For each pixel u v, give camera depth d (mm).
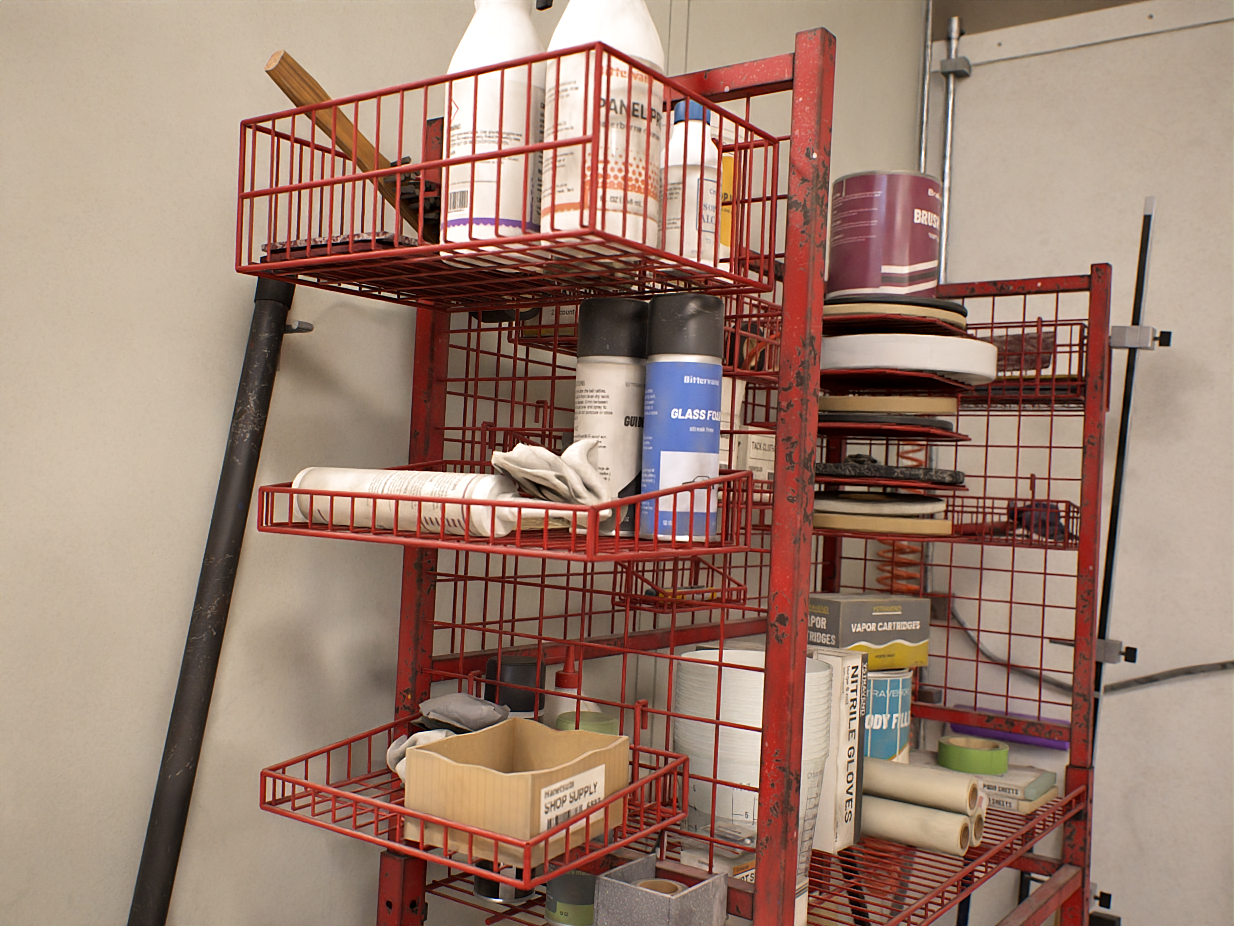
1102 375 1785
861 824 1495
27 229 985
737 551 966
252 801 1191
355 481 967
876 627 1666
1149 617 2350
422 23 1353
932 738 2593
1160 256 2368
